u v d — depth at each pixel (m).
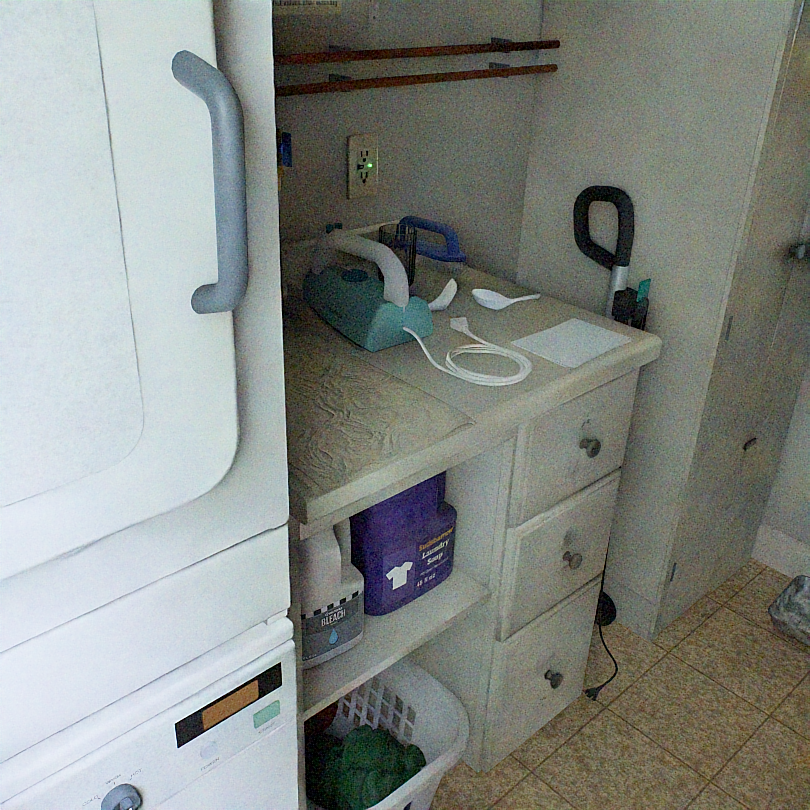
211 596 0.743
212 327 0.578
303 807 1.214
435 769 1.385
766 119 1.475
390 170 1.618
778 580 2.255
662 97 1.603
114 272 0.513
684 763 1.729
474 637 1.453
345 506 0.978
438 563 1.358
